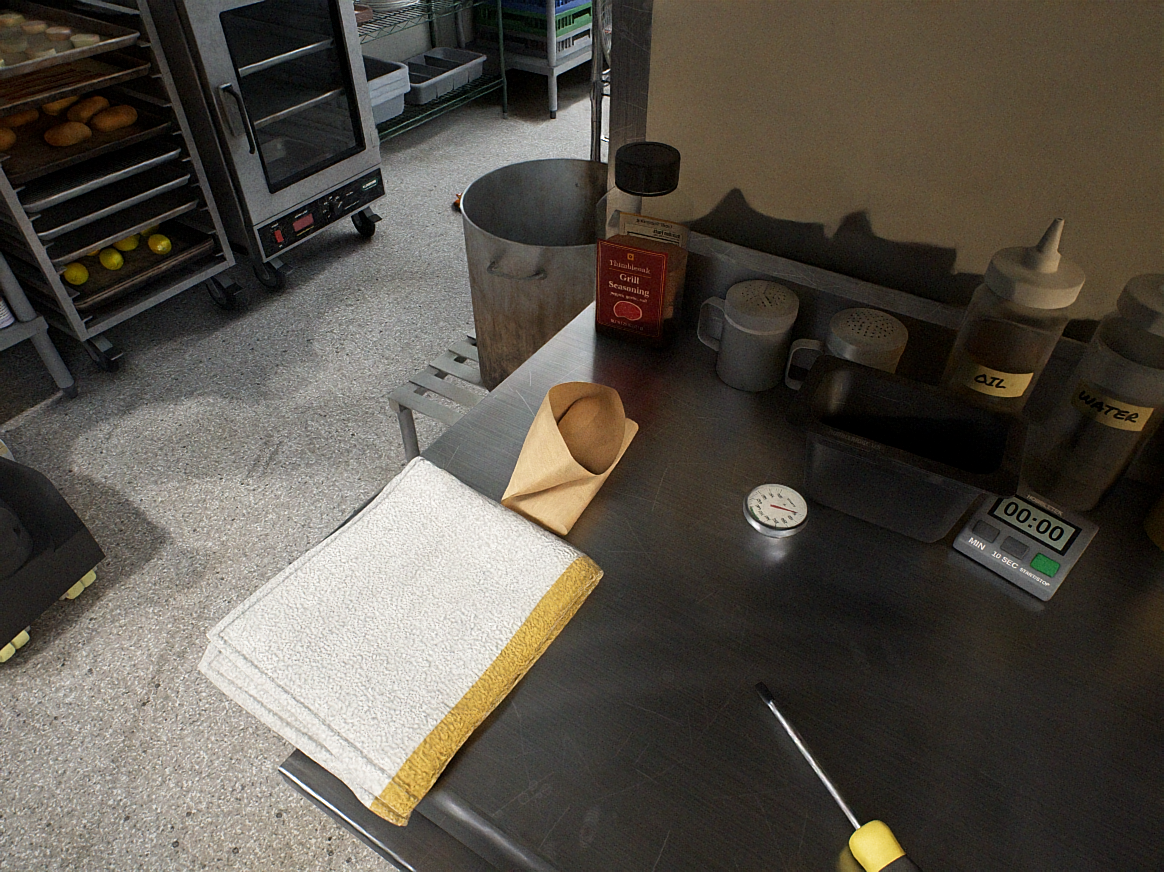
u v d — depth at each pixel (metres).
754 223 0.817
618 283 0.802
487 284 1.357
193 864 1.289
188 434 2.085
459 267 2.759
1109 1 0.561
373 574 0.595
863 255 0.773
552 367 0.819
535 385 0.796
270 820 1.342
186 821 1.340
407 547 0.615
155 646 1.597
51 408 2.160
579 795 0.486
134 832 1.326
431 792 0.490
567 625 0.580
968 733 0.519
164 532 1.827
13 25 2.083
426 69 3.573
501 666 0.539
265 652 0.540
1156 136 0.592
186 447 2.046
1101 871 0.456
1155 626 0.584
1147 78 0.575
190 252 2.319
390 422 2.129
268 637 0.548
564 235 1.621
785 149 0.753
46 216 2.077
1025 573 0.603
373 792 0.476
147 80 2.224
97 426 2.106
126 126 2.154
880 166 0.714
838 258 0.789
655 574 0.616
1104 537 0.649
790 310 0.737
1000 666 0.557
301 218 2.525
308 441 2.068
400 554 0.610
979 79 0.633
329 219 2.631
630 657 0.560
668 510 0.668
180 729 1.464
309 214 2.547
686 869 0.455
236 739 1.450
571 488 0.664
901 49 0.650
